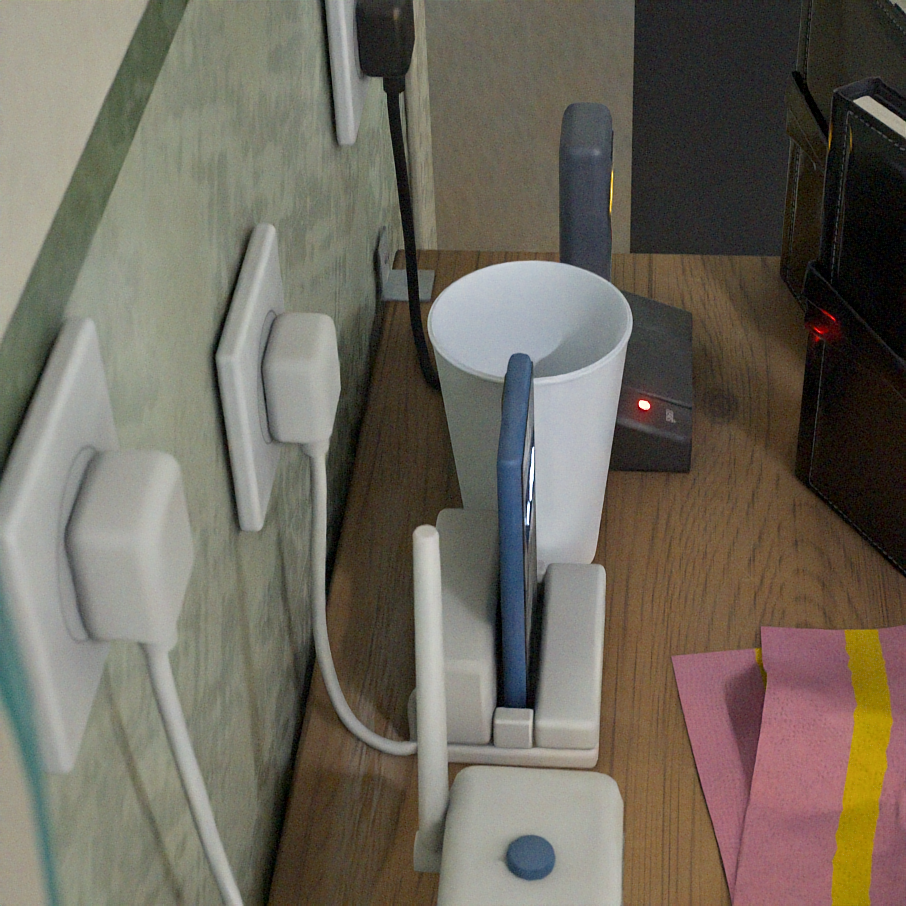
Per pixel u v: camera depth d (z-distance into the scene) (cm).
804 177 105.9
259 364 73.3
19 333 48.6
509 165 172.1
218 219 70.9
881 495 93.4
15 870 19.8
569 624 88.7
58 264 51.7
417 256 116.0
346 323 101.7
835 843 82.4
